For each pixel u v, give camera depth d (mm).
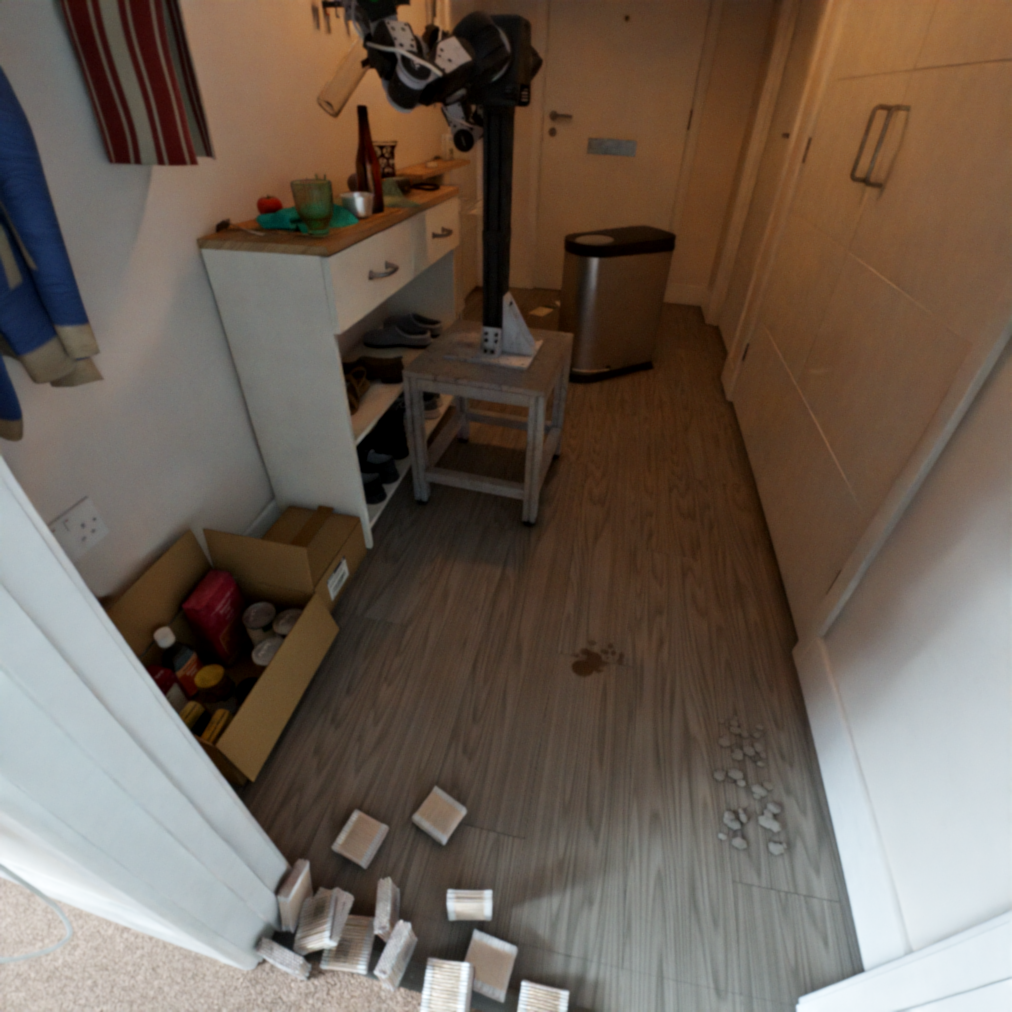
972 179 866
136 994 748
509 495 1597
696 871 918
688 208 3180
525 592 1438
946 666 777
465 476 1619
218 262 1093
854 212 1339
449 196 1672
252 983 771
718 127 2897
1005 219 776
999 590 697
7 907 820
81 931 805
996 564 710
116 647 453
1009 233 764
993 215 805
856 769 946
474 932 821
